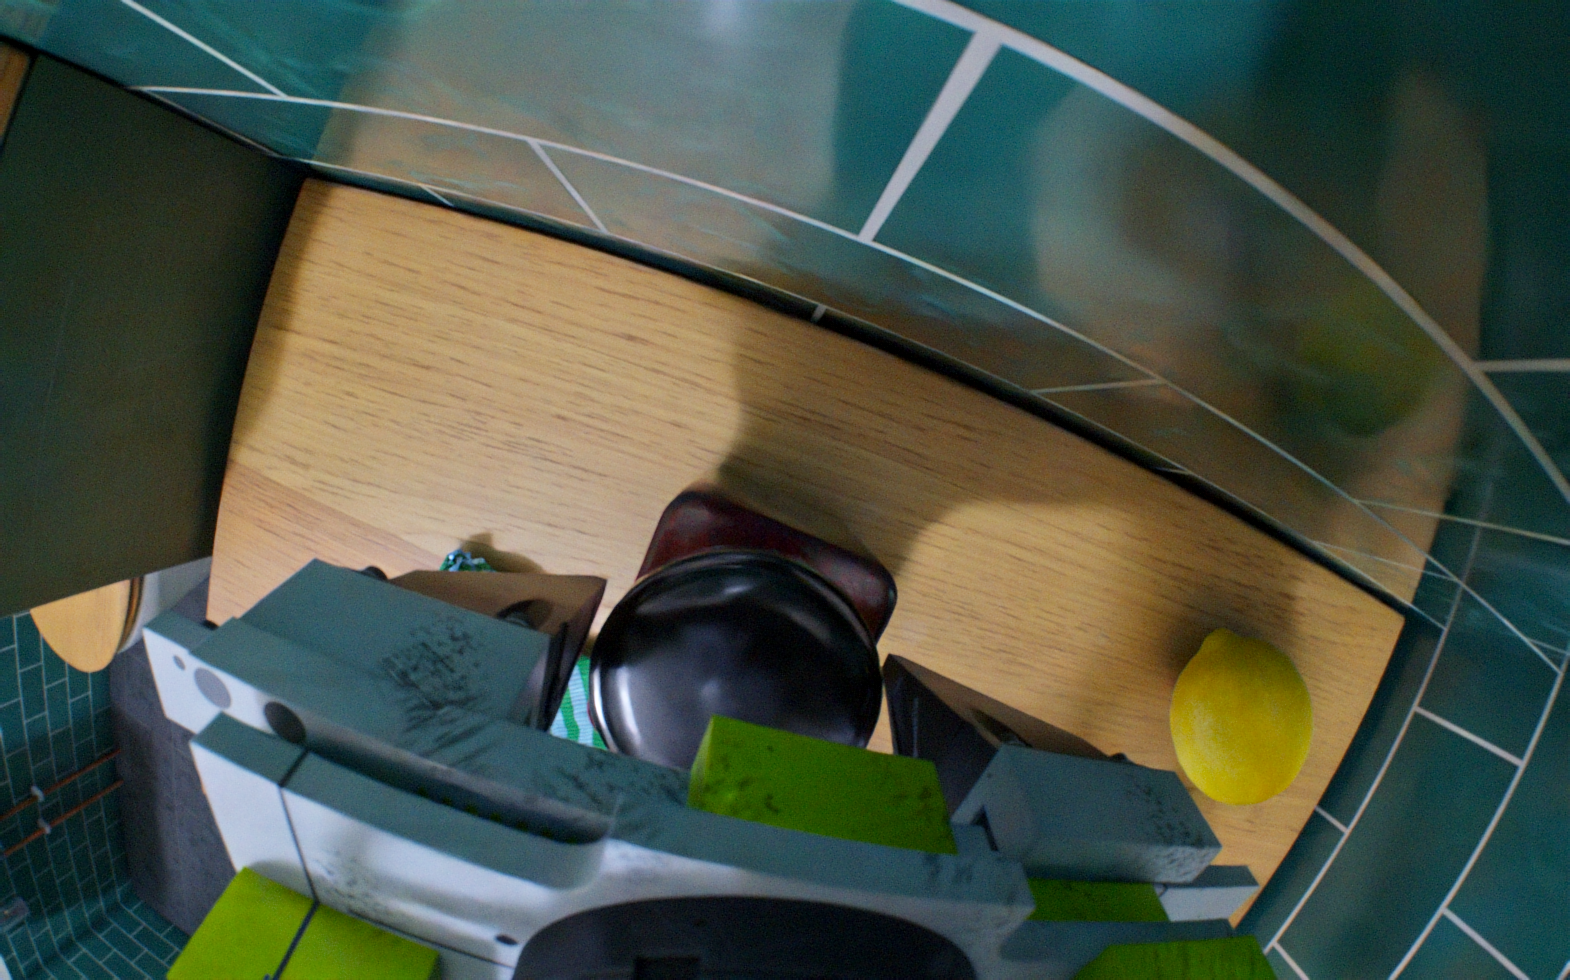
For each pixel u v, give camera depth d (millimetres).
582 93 90
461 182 178
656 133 99
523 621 99
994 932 53
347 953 58
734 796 59
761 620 128
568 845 60
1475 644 163
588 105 94
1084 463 213
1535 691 121
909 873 54
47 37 81
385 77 99
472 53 83
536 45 76
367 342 228
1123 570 217
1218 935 59
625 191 141
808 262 150
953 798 103
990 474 217
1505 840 110
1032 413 225
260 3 70
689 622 129
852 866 53
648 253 206
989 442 215
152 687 1207
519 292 221
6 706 876
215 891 1296
